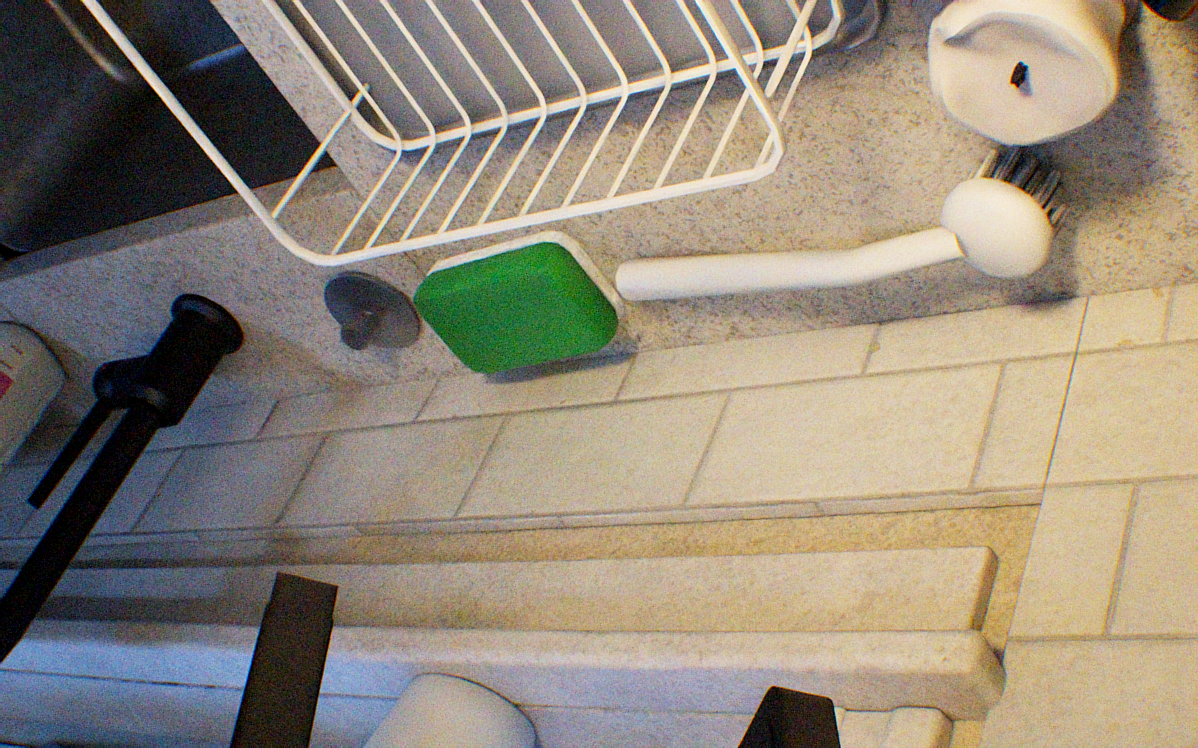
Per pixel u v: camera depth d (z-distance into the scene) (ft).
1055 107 1.843
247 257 3.121
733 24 2.213
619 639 2.223
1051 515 2.099
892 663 1.940
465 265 2.811
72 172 3.779
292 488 3.194
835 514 2.361
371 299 3.030
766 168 1.918
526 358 2.868
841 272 2.308
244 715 0.282
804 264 2.358
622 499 2.611
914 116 2.228
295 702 0.288
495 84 2.482
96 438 3.879
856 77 2.213
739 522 2.477
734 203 2.502
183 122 2.269
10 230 3.667
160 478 3.538
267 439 3.396
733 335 2.755
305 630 0.305
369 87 2.587
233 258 3.142
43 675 3.277
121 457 3.107
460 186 2.716
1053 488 2.131
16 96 3.731
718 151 2.025
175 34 3.750
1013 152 2.163
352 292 3.037
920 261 2.238
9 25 3.717
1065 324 2.346
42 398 3.713
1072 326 2.335
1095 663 1.892
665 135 2.442
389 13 2.344
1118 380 2.207
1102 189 2.197
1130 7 1.897
